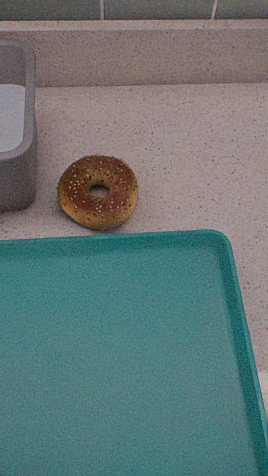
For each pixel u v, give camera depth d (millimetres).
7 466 411
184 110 678
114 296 495
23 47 535
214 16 630
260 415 430
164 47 638
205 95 695
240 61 673
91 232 571
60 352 463
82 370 456
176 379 457
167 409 443
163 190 607
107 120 660
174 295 500
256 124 673
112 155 630
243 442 433
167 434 432
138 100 682
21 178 515
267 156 646
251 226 589
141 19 623
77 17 611
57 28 599
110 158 579
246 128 668
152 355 467
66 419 433
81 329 475
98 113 665
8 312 479
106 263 513
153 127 659
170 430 434
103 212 541
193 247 528
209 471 419
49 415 434
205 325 485
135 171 619
